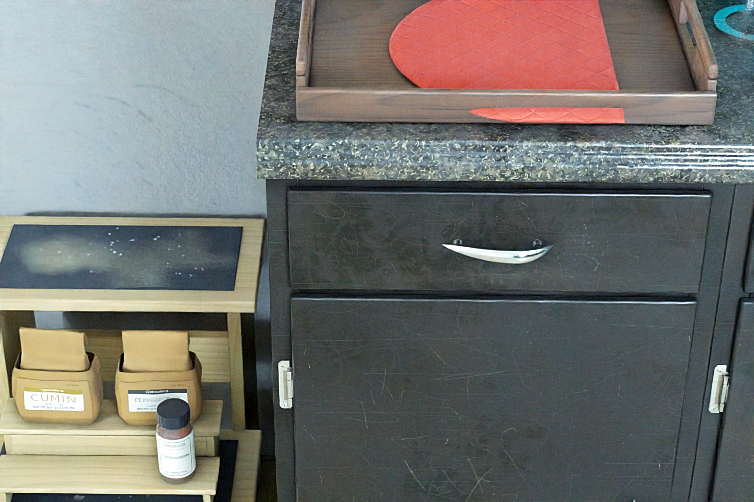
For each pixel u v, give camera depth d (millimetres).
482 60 1594
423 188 1552
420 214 1561
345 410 1694
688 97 1510
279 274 1613
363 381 1673
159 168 2248
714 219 1573
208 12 2119
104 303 2095
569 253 1584
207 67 2163
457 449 1721
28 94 2187
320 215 1563
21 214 2292
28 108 2199
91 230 2226
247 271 2150
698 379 1680
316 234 1575
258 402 2472
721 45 1664
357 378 1671
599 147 1500
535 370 1663
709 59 1513
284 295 1627
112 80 2175
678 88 1566
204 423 2101
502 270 1596
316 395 1683
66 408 2077
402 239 1577
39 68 2166
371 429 1707
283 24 1699
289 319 1643
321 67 1598
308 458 1730
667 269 1593
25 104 2196
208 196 2272
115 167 2248
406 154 1502
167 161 2242
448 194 1549
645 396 1680
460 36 1636
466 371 1664
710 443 1726
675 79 1581
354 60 1611
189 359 2070
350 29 1668
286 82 1593
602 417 1695
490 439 1713
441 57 1597
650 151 1502
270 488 2466
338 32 1662
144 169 2250
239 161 2241
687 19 1714
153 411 2078
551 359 1655
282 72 1611
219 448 2171
